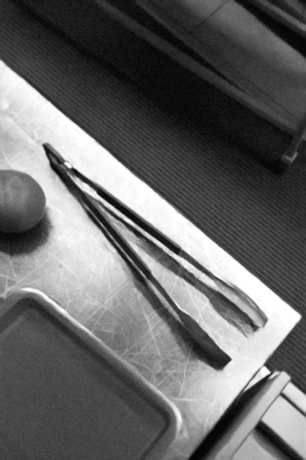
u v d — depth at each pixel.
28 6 1.755
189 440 0.471
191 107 1.708
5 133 0.558
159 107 1.688
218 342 0.507
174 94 1.714
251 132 1.706
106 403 0.469
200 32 1.822
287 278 1.531
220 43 1.817
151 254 0.531
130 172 0.562
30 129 0.564
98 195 0.539
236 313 0.521
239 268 0.539
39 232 0.523
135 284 0.517
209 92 1.737
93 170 0.557
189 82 1.743
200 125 1.685
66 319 0.465
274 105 1.755
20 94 0.578
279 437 0.504
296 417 0.512
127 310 0.506
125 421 0.465
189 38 1.806
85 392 0.470
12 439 0.449
